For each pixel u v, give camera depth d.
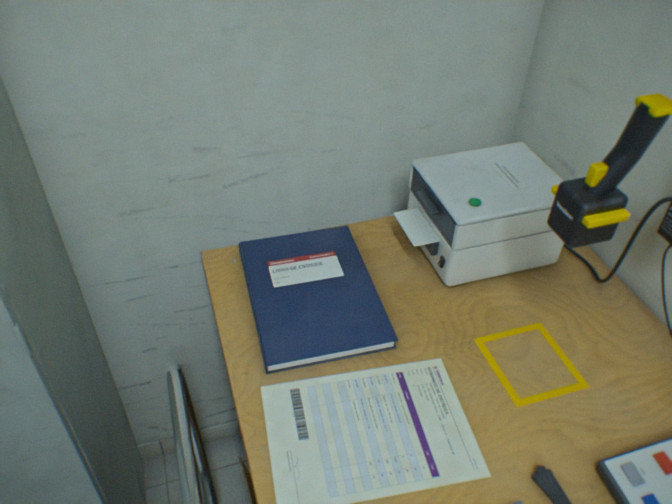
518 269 1.141
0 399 0.876
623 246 1.132
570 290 1.121
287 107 1.192
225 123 1.173
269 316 1.032
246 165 1.248
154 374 1.569
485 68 1.276
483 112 1.349
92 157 1.135
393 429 0.895
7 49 0.975
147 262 1.331
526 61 1.296
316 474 0.841
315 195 1.354
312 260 1.140
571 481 0.840
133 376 1.550
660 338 1.037
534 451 0.873
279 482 0.831
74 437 1.006
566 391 0.952
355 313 1.040
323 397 0.936
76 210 1.196
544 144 1.304
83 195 1.180
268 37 1.091
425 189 1.115
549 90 1.254
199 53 1.071
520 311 1.079
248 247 1.166
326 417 0.909
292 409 0.919
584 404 0.935
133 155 1.158
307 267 1.125
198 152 1.196
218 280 1.127
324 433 0.889
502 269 1.126
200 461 1.204
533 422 0.909
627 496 0.801
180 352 1.546
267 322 1.022
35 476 1.012
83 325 1.266
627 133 0.721
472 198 1.051
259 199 1.314
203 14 1.031
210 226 1.320
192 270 1.384
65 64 1.016
